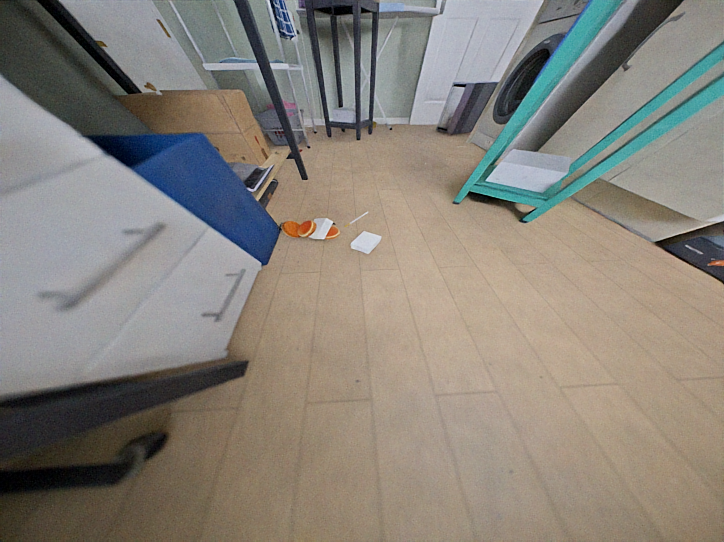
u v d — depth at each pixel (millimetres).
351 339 437
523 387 370
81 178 197
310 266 600
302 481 286
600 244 673
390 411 344
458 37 1511
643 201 691
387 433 324
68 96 553
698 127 544
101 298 206
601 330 451
